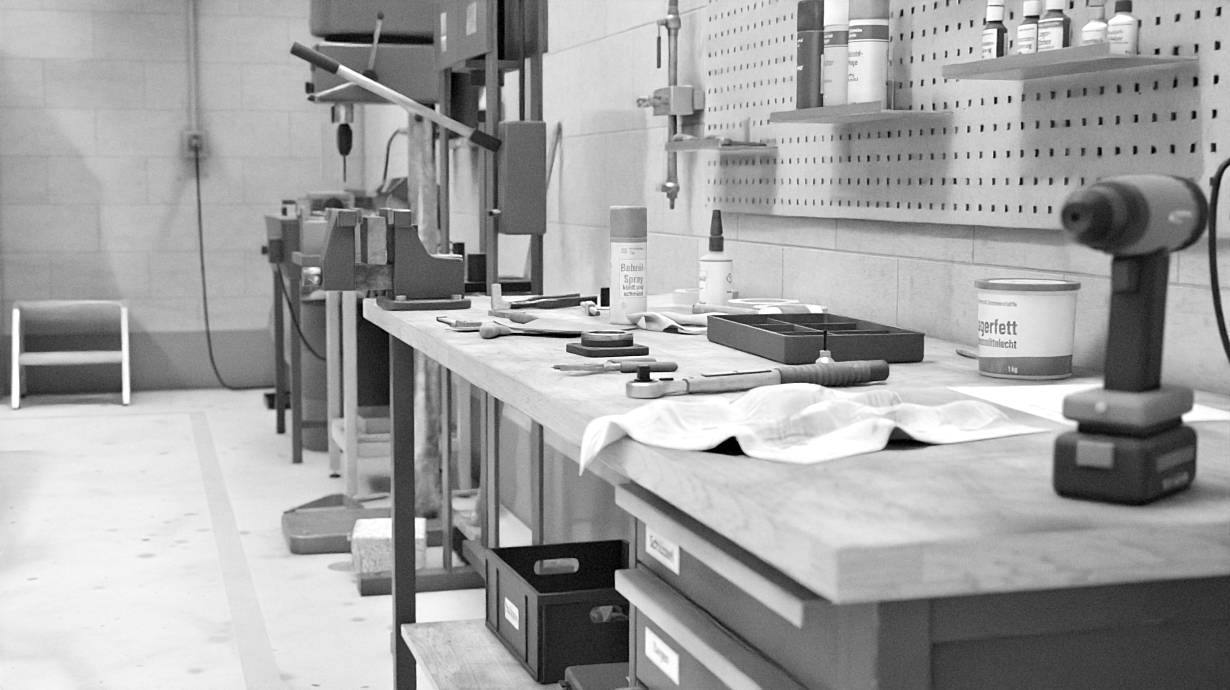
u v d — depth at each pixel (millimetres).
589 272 4507
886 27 2545
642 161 4006
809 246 3018
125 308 8340
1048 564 1130
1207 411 1722
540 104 3799
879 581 1095
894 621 1143
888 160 2691
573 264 4671
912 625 1147
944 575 1108
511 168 3713
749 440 1445
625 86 4130
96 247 8604
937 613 1160
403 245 3072
